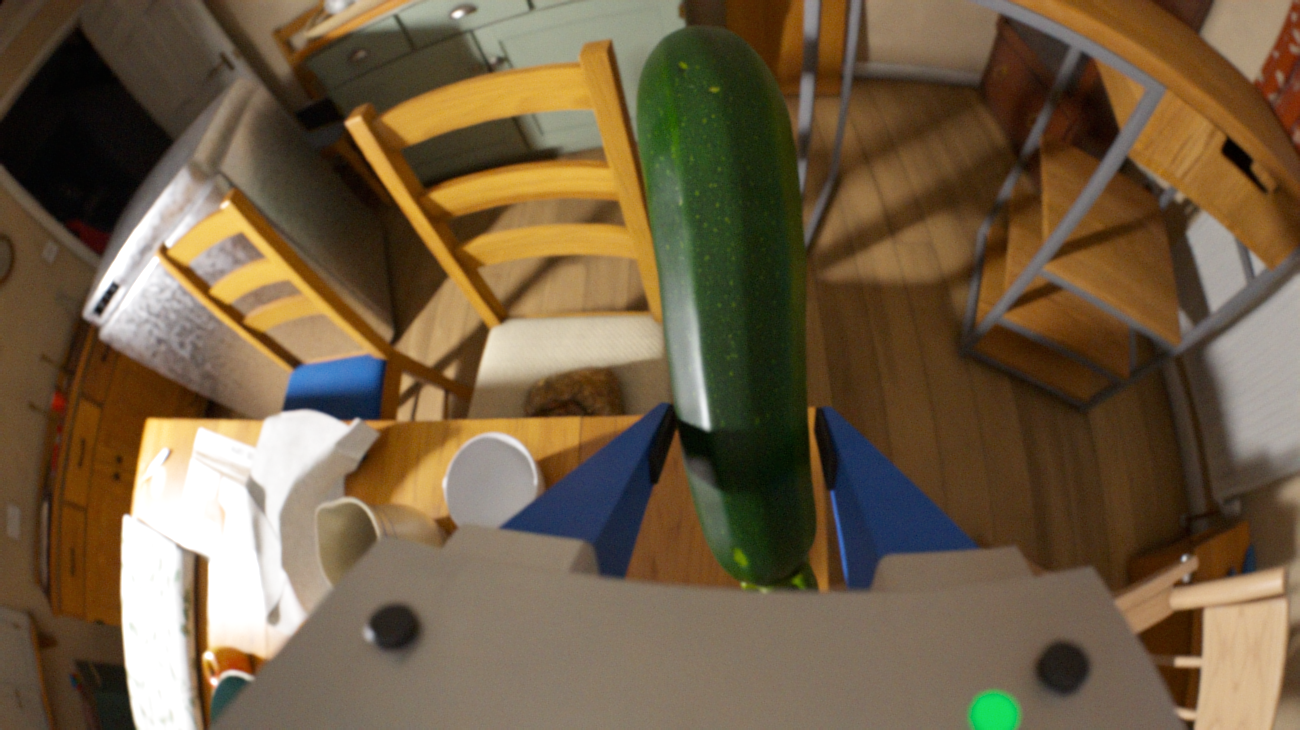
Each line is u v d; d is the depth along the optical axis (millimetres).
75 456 680
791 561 116
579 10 1081
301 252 1032
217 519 478
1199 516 762
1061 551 927
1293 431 398
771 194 118
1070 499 972
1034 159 1269
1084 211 588
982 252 1263
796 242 123
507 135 1521
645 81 133
